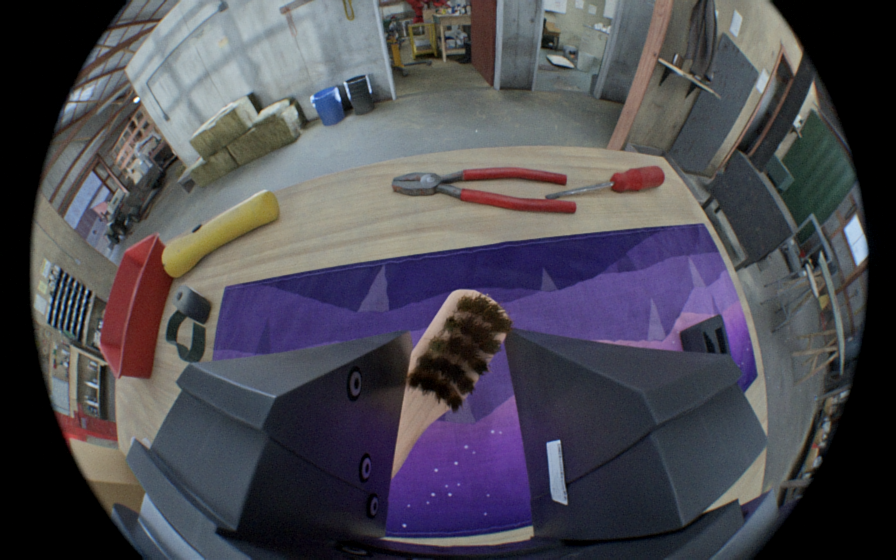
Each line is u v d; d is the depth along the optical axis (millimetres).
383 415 62
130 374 99
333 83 1866
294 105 1848
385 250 212
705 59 409
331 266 208
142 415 105
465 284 191
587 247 201
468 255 204
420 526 104
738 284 163
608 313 171
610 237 205
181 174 1974
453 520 106
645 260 191
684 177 1157
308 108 2040
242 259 222
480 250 205
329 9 1111
